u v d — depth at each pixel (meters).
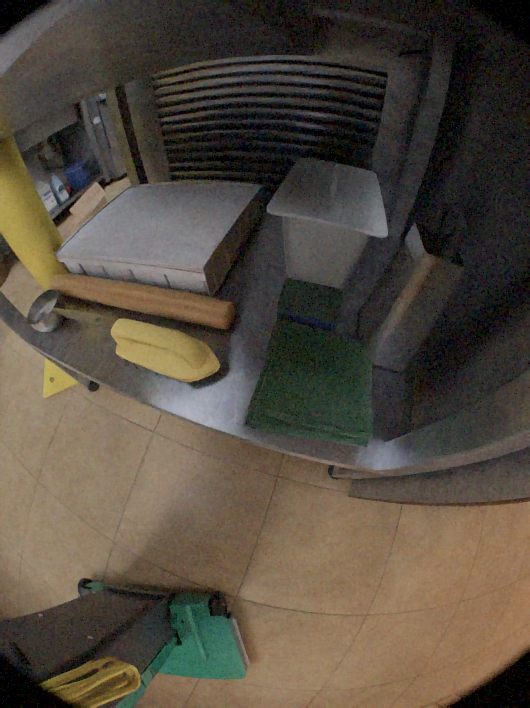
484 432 0.115
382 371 0.337
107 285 0.375
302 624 0.323
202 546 0.442
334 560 0.417
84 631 0.110
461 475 0.179
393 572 0.378
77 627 0.112
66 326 0.392
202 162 0.564
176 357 0.314
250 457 0.556
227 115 0.435
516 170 0.117
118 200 0.501
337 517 0.473
